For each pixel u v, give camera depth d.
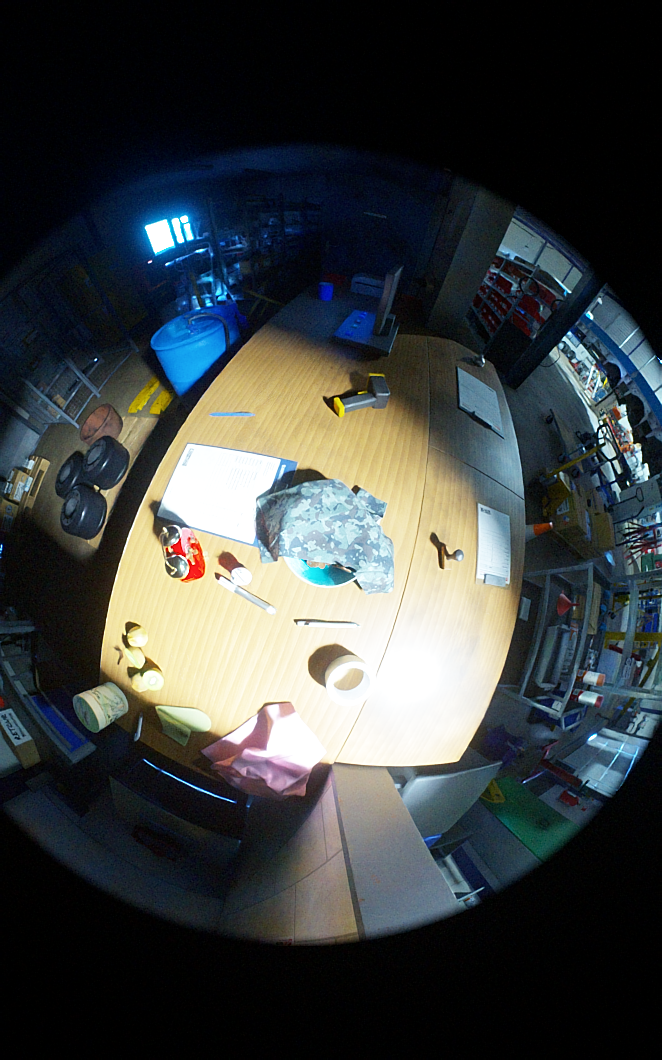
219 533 0.490
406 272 1.113
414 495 0.511
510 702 1.173
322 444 0.534
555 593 0.842
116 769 0.797
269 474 0.515
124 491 1.513
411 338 0.656
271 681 0.434
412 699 0.420
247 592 0.459
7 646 0.885
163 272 1.613
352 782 0.320
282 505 0.458
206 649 0.445
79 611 1.341
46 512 1.522
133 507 1.508
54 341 0.721
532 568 1.409
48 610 1.323
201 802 0.912
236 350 0.952
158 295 1.934
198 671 0.435
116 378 1.869
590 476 1.685
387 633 0.452
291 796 0.361
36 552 1.435
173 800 0.807
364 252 1.022
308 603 0.466
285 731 0.399
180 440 0.542
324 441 0.536
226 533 0.490
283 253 1.653
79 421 1.752
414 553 0.485
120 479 1.389
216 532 0.490
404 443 0.539
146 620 0.454
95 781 0.498
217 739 0.400
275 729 0.370
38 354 0.922
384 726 0.408
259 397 0.567
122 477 1.397
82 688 0.977
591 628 0.465
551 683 0.683
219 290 2.356
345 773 0.353
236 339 0.900
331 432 0.542
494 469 0.533
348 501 0.428
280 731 0.390
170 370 0.883
